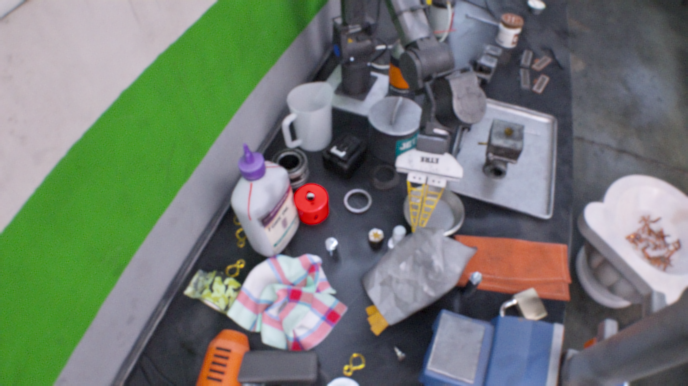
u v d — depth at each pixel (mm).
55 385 447
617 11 2914
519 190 757
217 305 593
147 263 592
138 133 499
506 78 966
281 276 643
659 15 2925
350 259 687
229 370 523
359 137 855
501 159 708
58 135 379
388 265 625
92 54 390
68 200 416
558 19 1147
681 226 1288
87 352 499
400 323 618
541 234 702
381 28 1108
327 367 581
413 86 592
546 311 617
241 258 693
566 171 787
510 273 656
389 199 758
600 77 2363
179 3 492
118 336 560
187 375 575
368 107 894
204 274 675
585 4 2955
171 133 565
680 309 243
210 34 578
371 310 628
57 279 424
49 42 334
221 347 538
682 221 1290
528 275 653
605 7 2943
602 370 346
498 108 893
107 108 435
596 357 358
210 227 707
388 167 788
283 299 610
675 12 2985
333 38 815
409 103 783
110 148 459
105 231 487
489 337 499
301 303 612
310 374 534
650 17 2890
